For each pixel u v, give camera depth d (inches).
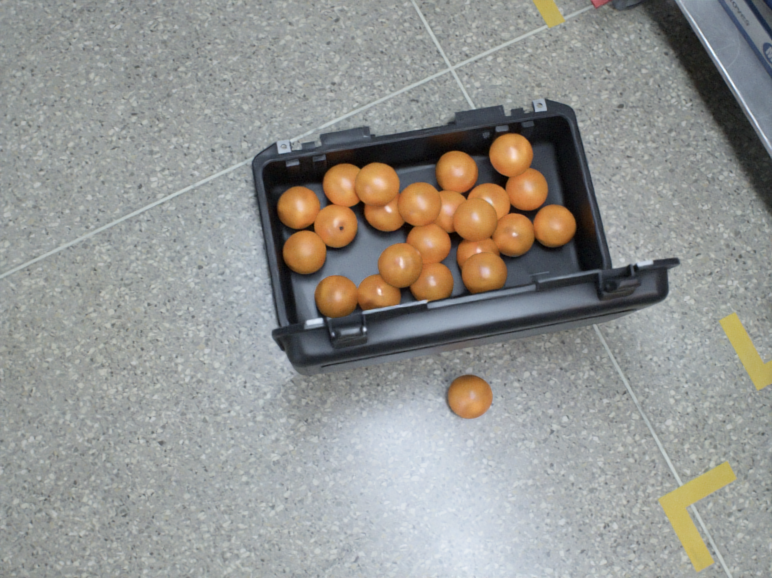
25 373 71.02
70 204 73.72
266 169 70.46
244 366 71.77
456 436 71.33
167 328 72.11
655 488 71.09
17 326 71.70
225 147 75.09
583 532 70.26
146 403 70.94
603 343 73.14
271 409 71.21
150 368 71.47
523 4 78.49
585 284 56.20
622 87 77.36
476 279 68.56
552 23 78.22
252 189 74.49
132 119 75.27
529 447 71.36
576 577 69.60
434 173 74.92
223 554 69.00
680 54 78.15
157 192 74.17
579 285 56.17
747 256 74.93
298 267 70.86
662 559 70.07
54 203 73.69
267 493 69.99
